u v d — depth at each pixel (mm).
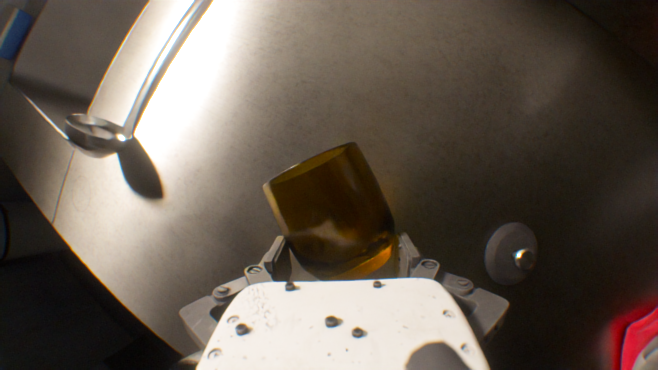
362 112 227
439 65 223
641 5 153
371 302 91
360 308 88
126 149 251
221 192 236
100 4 392
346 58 231
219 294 119
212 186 237
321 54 233
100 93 261
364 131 226
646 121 194
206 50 246
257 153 234
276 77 236
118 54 263
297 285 109
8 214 719
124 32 486
